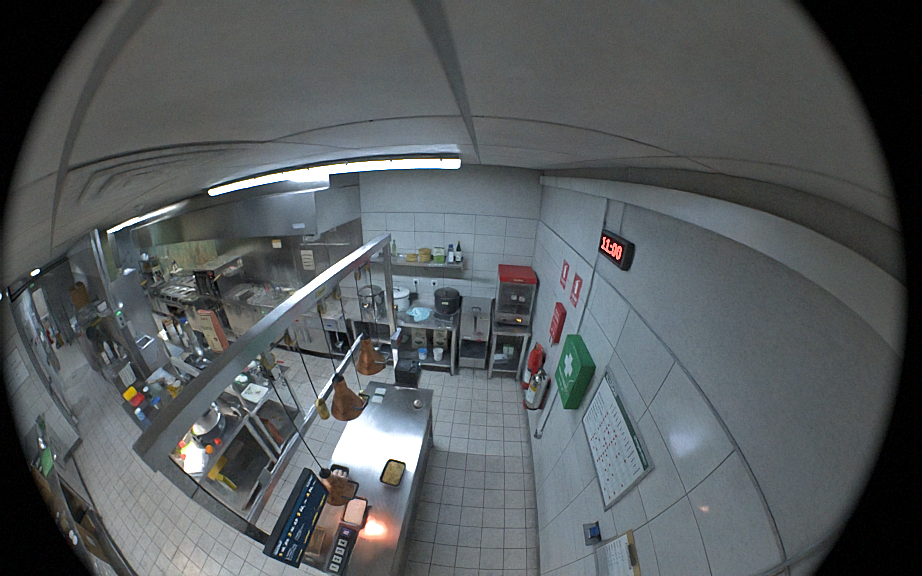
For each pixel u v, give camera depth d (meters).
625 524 0.683
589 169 1.540
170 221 2.566
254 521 0.653
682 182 0.665
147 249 4.256
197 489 0.302
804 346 0.207
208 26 0.066
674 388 0.678
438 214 3.262
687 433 0.555
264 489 0.786
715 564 0.198
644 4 0.069
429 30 0.168
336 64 0.213
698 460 0.467
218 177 1.232
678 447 0.576
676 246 0.736
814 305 0.187
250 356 0.548
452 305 3.370
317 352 3.865
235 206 2.374
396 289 3.409
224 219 2.463
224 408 1.676
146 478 1.165
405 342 3.924
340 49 0.178
